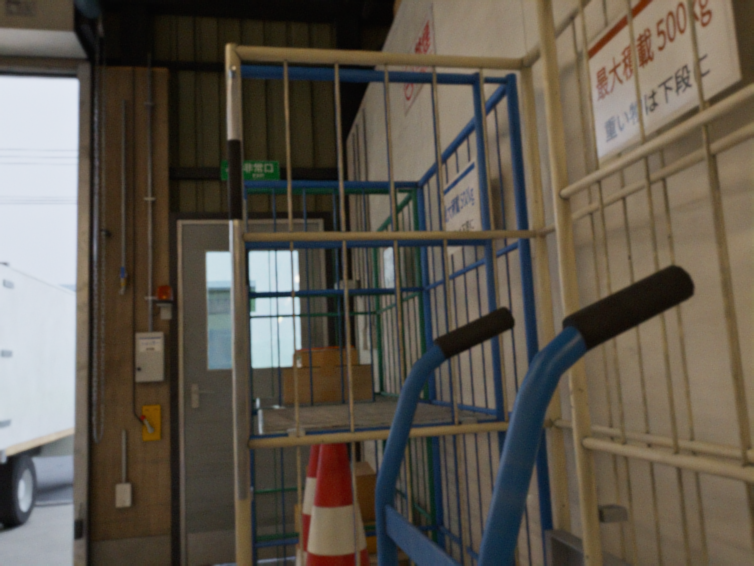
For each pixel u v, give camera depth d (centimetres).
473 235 121.2
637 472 105.9
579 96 107.8
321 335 398.5
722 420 86.3
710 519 89.0
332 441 111.4
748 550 82.2
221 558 370.6
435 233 119.8
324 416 150.7
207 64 417.7
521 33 146.5
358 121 369.7
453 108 196.8
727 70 73.7
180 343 382.3
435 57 124.2
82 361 361.2
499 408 125.1
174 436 373.8
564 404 130.5
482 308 176.1
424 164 231.3
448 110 201.8
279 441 109.7
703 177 88.7
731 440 84.7
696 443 80.6
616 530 112.6
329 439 111.2
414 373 81.1
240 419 105.9
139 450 369.3
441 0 206.1
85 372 360.7
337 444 136.9
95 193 384.3
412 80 131.3
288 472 383.9
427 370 81.3
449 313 118.7
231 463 378.7
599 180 85.6
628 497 80.7
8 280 464.7
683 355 83.3
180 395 378.3
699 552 91.4
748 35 80.1
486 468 176.2
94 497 361.7
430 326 204.6
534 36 139.9
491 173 167.0
